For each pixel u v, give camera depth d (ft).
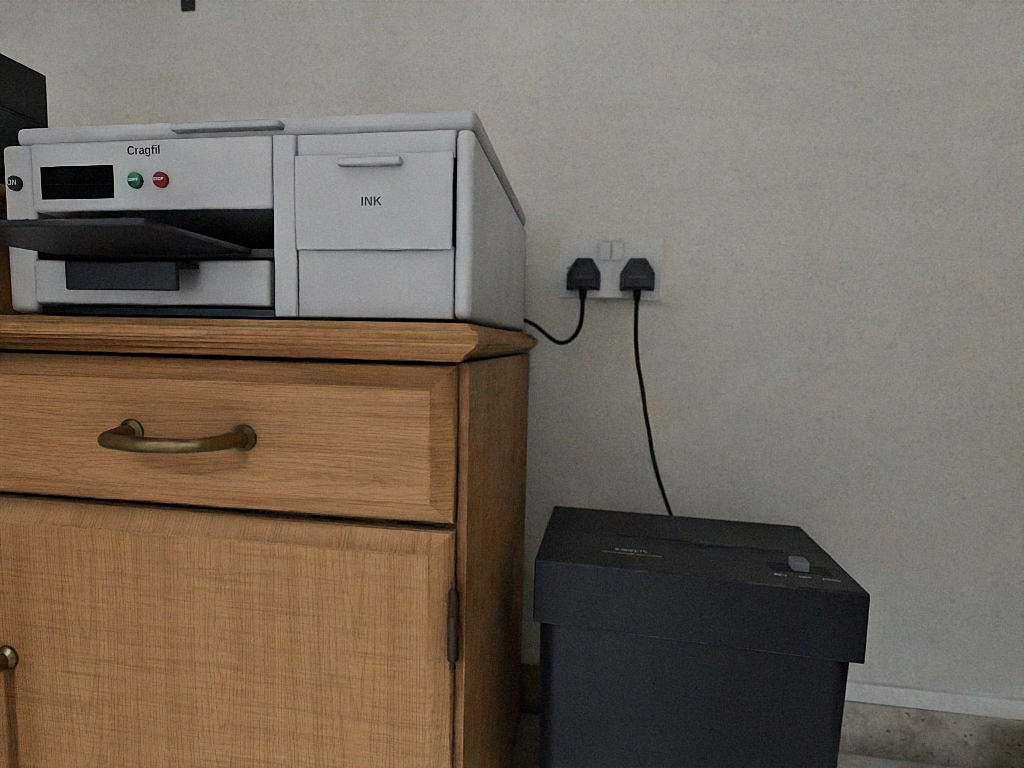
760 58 2.414
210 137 1.435
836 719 1.712
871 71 2.352
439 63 2.629
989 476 2.412
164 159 1.413
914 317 2.406
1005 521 2.418
